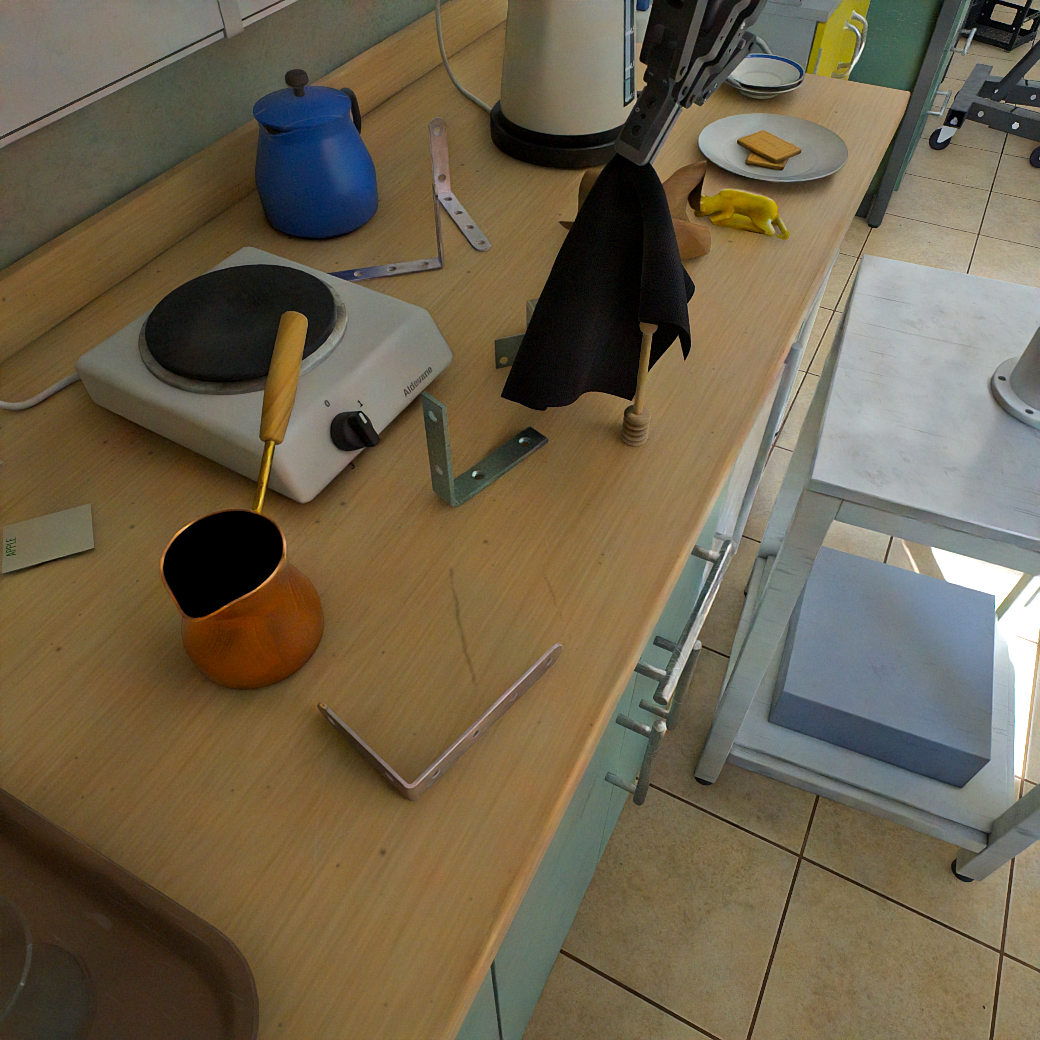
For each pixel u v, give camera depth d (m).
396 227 0.827
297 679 0.489
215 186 0.825
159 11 0.692
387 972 0.386
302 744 0.462
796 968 1.188
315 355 0.591
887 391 0.892
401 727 0.468
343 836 0.428
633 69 0.880
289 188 0.768
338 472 0.576
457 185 0.883
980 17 3.600
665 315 0.488
